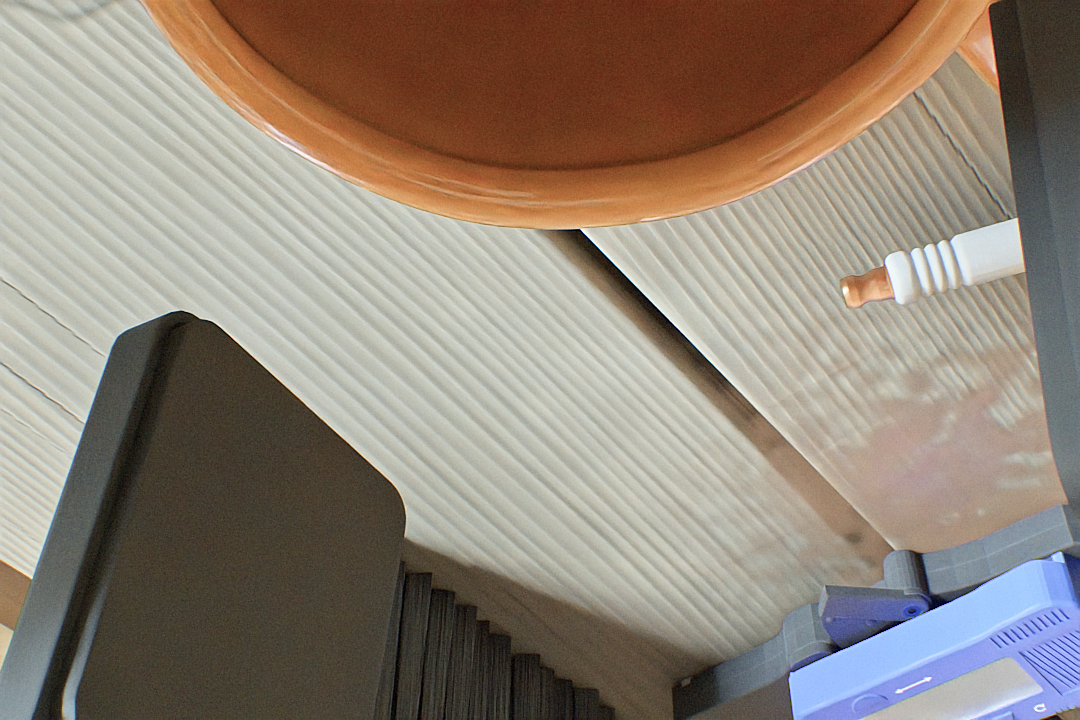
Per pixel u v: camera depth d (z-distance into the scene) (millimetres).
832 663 333
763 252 281
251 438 128
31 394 307
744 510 326
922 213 274
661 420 309
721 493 323
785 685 346
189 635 116
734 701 350
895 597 322
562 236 282
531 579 342
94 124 265
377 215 277
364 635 133
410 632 329
